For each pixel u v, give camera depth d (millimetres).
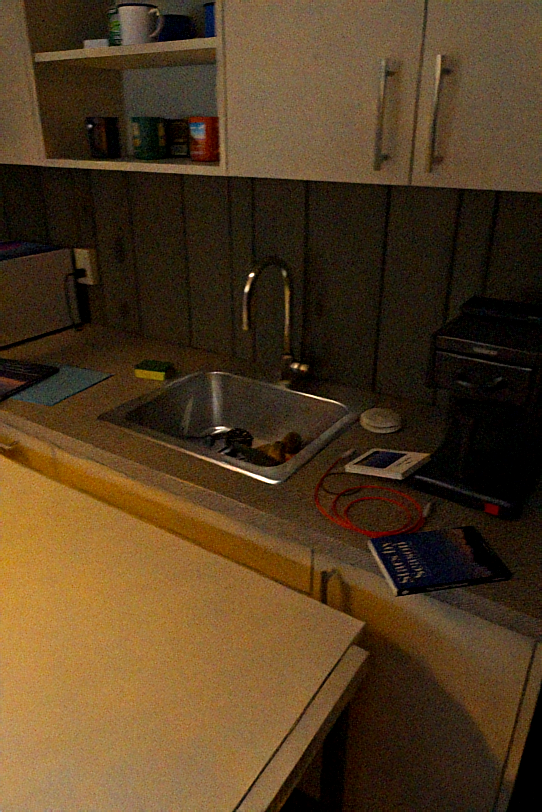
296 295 1644
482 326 1082
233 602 1037
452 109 973
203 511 1270
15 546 1173
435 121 954
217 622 995
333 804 1153
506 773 1061
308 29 1055
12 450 1630
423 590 916
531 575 955
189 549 1166
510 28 891
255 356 1807
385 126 1040
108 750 791
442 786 1163
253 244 1668
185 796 737
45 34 1459
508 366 984
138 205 1846
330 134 1100
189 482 1202
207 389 1742
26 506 1296
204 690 875
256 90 1150
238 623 993
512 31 891
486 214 1302
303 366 1607
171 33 1434
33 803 729
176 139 1552
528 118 919
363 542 1030
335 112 1080
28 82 1475
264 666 914
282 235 1602
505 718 1019
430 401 1534
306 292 1623
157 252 1871
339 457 1293
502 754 1051
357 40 1016
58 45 1494
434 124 955
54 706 851
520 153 941
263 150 1186
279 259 1471
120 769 768
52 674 900
